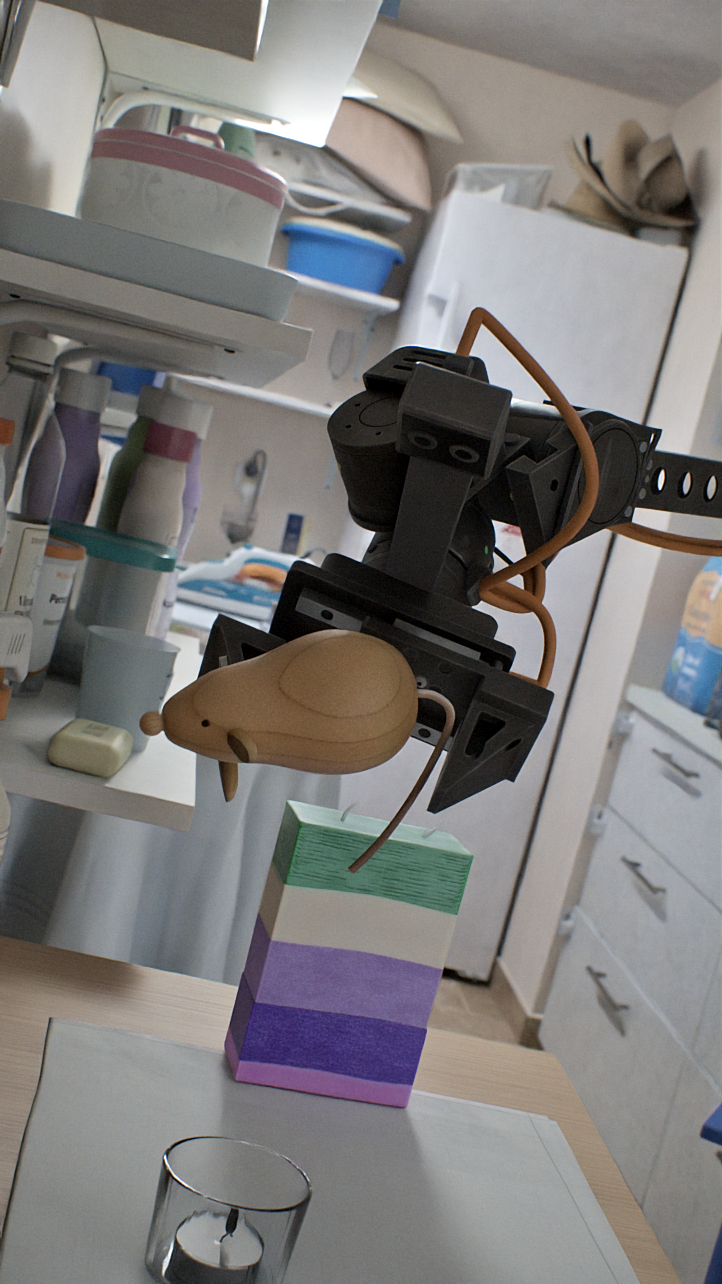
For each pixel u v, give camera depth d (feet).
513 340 2.289
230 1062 3.000
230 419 15.118
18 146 4.144
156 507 5.025
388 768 13.539
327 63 4.781
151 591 5.063
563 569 13.442
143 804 3.555
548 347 13.161
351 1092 2.986
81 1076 2.810
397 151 13.656
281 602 2.405
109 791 3.545
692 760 10.752
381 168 13.613
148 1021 3.155
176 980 3.425
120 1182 2.462
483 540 2.590
